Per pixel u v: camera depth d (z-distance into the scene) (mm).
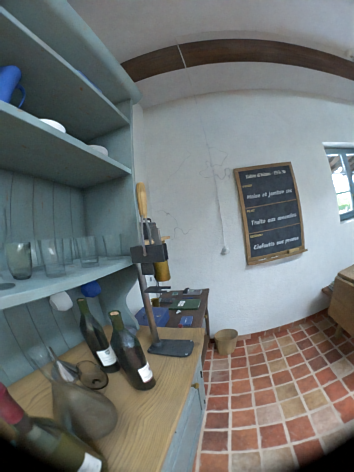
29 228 414
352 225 1105
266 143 1465
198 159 1623
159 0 405
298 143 1369
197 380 439
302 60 703
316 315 1114
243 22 579
